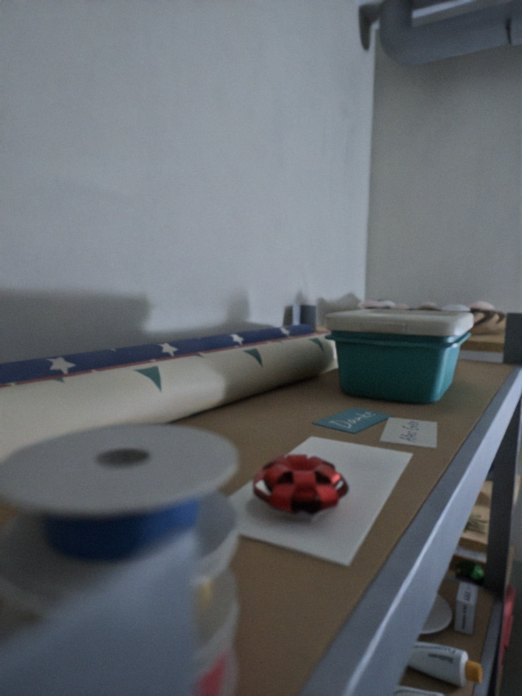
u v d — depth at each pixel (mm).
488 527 866
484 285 1121
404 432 372
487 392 526
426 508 246
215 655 118
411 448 337
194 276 690
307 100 929
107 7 528
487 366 707
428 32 1028
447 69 1116
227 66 713
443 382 468
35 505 107
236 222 766
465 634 692
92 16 513
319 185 1004
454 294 1160
